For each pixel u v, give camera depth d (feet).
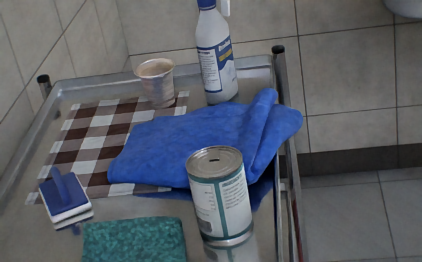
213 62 4.024
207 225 3.013
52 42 5.374
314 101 7.688
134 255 2.951
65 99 4.615
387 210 7.423
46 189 3.547
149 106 4.311
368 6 7.064
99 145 3.983
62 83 4.721
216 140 3.609
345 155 8.019
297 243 5.176
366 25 7.172
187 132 3.730
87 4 6.330
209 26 3.944
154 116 4.176
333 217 7.473
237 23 7.289
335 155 8.031
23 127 4.693
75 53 5.875
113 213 3.373
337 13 7.133
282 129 3.518
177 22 7.345
